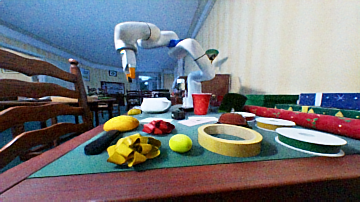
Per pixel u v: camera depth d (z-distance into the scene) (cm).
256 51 77.2
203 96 40.8
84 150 14.9
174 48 52.8
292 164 12.7
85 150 14.8
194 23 214.5
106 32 249.7
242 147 14.1
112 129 22.7
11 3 169.2
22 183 10.2
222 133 22.6
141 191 9.3
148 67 579.0
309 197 10.5
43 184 10.1
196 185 9.9
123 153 12.5
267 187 9.9
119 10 184.4
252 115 33.0
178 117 33.8
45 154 15.1
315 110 28.7
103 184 10.0
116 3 170.2
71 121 248.4
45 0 164.1
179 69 347.1
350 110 23.7
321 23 45.3
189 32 248.9
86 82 438.3
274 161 13.3
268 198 10.0
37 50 270.3
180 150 14.4
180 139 14.9
